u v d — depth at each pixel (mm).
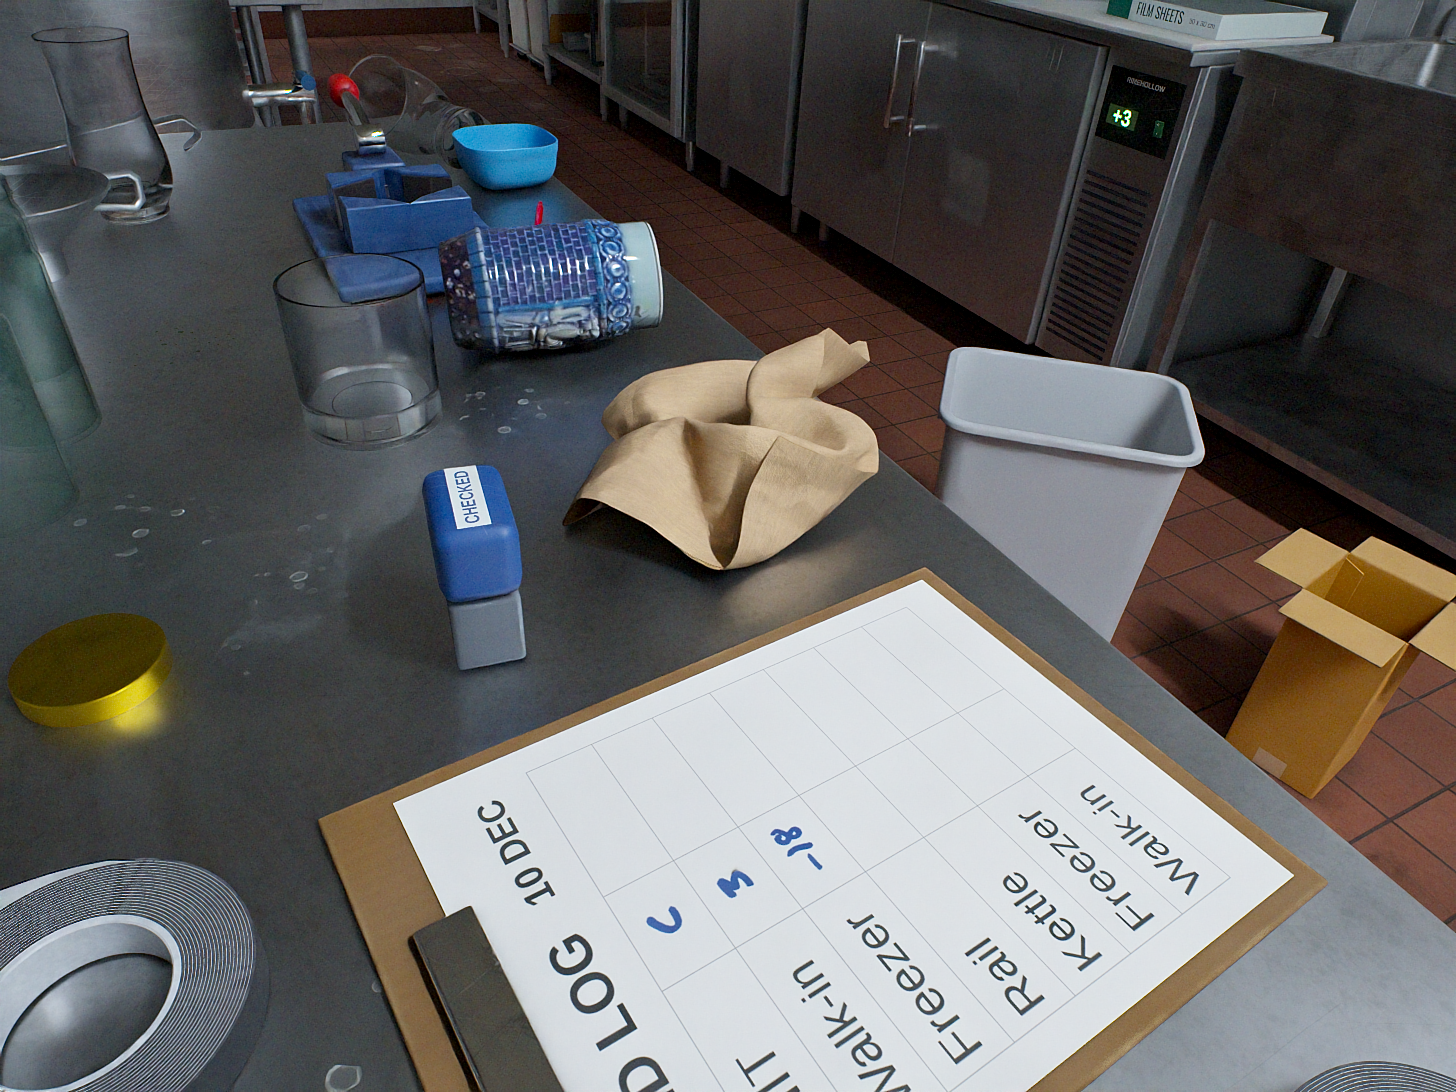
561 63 5474
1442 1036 333
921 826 386
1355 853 392
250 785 393
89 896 329
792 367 563
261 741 411
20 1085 299
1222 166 2076
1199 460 1457
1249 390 2323
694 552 513
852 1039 317
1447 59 2143
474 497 425
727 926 348
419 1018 317
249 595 485
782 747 416
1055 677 460
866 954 341
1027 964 341
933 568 530
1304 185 1917
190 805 384
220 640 459
